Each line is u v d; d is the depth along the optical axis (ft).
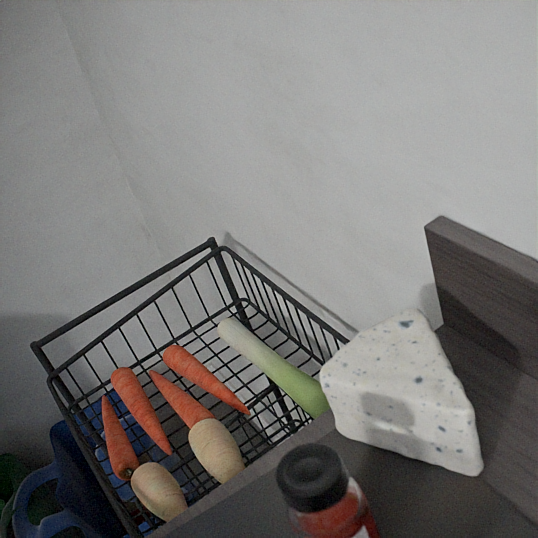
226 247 3.069
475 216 1.583
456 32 1.323
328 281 2.511
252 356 2.774
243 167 2.623
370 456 1.497
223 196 3.010
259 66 2.079
